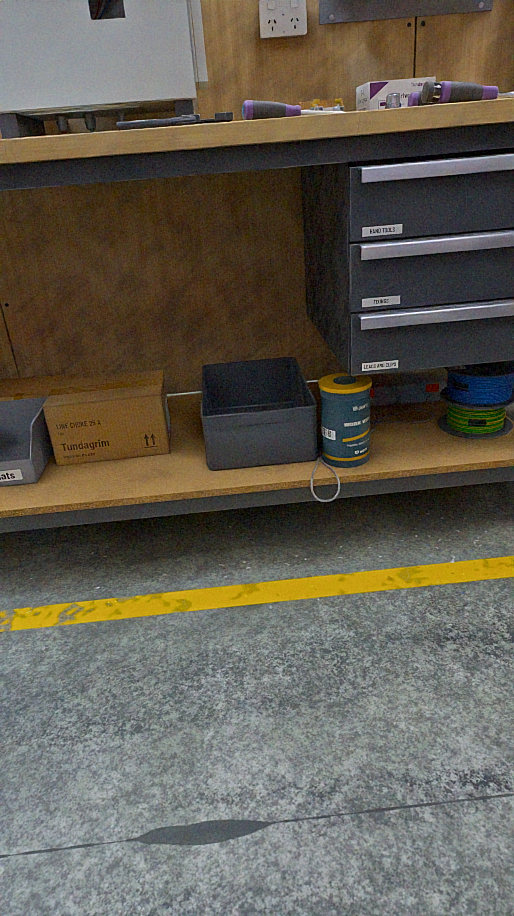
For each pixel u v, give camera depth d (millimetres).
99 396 1467
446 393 1522
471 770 906
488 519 1508
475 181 1103
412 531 1485
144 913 766
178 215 1705
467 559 1368
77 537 1577
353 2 1517
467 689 1041
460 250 1128
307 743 968
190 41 1266
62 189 1656
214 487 1343
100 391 1501
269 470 1398
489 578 1302
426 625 1188
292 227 1741
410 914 743
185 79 1279
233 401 1761
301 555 1430
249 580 1358
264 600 1291
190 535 1544
